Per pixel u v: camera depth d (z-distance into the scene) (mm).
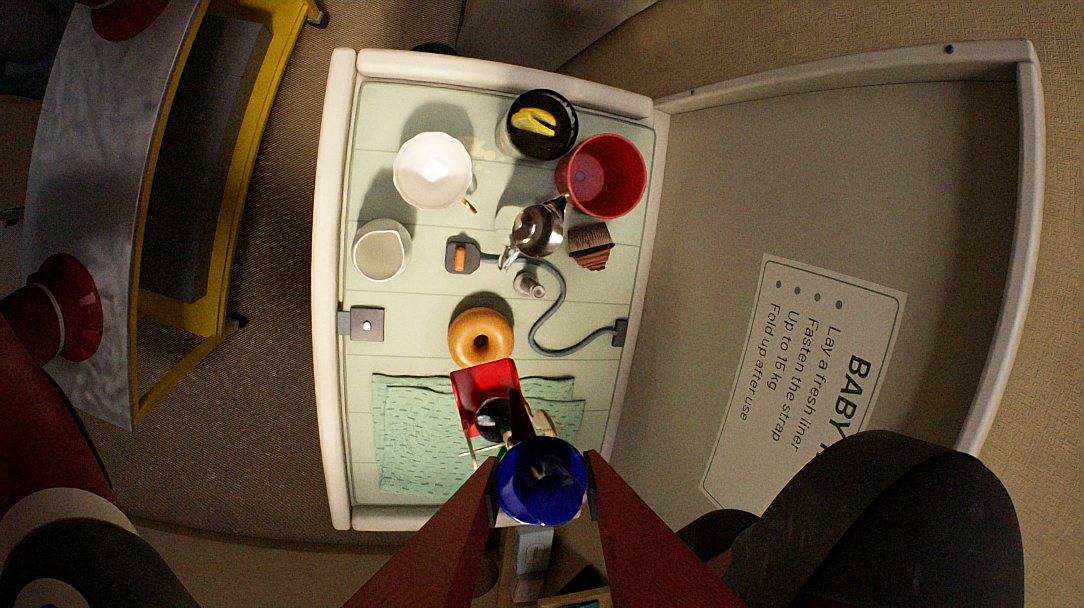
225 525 1389
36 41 505
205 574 1147
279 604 1158
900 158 272
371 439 600
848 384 332
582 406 680
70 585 54
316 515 1492
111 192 455
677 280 633
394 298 556
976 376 200
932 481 68
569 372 659
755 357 465
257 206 1155
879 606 56
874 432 108
